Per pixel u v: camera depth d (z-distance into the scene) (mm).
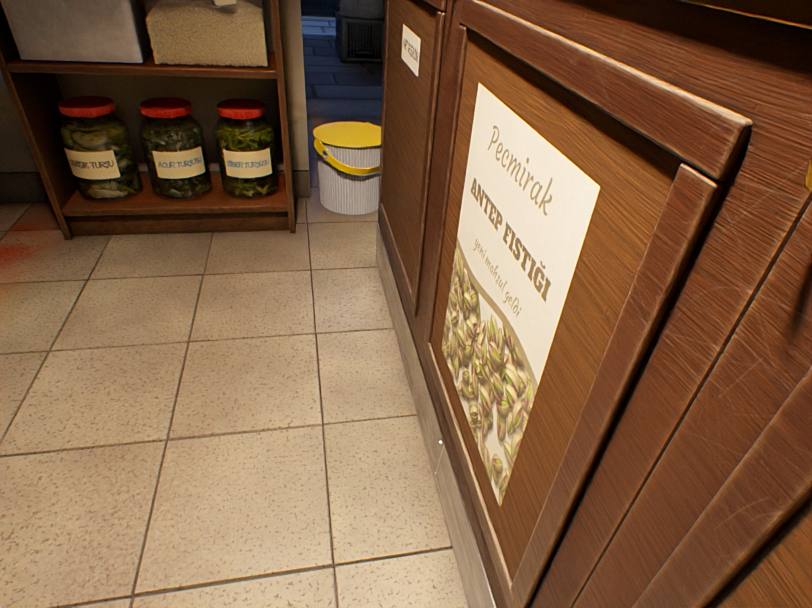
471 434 727
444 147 778
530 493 536
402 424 1084
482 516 684
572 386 435
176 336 1259
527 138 489
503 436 602
